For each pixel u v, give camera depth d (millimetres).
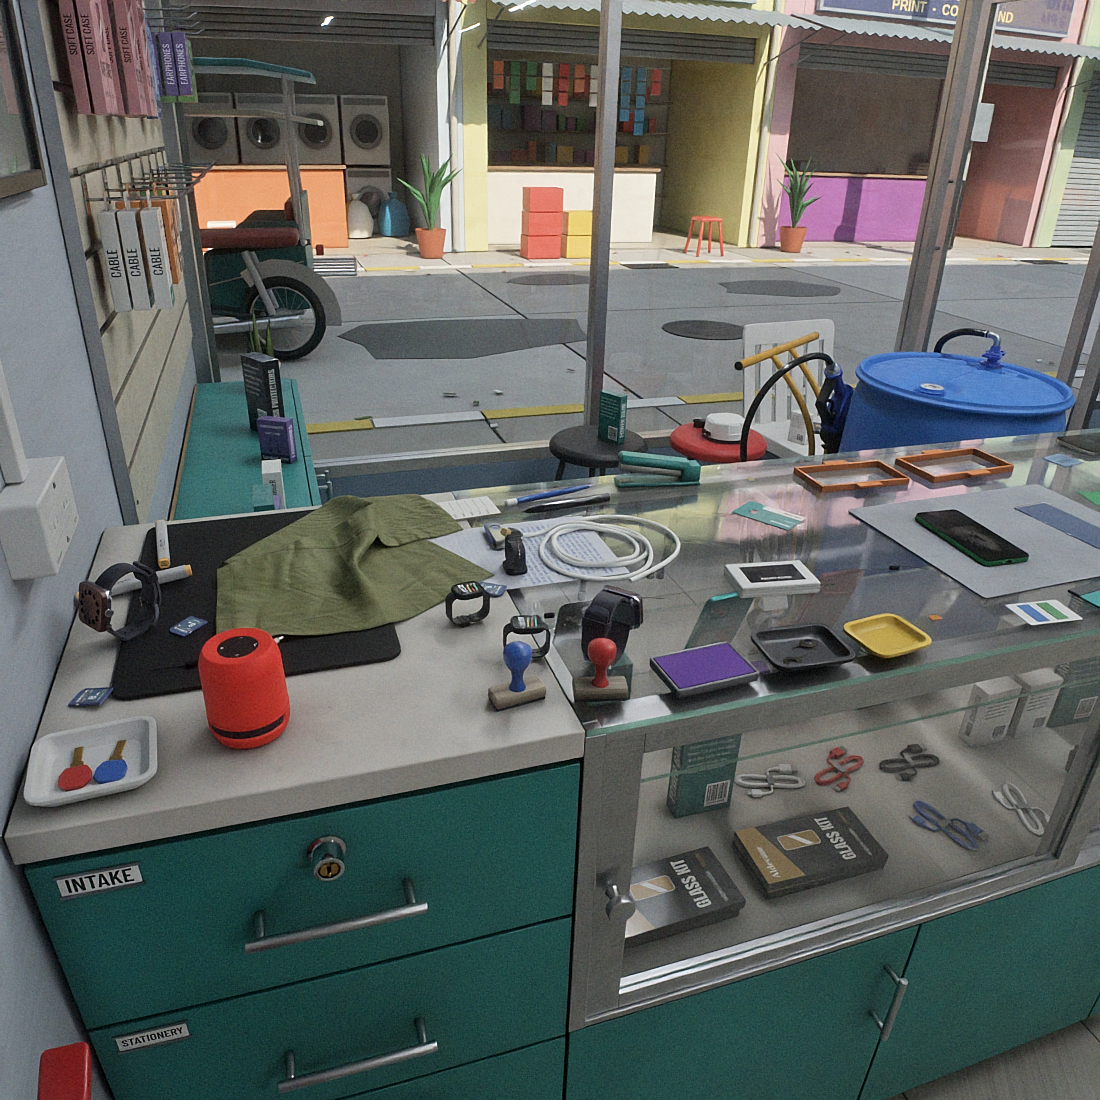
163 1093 776
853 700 836
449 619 893
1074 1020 1389
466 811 735
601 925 868
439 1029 858
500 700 749
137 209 1137
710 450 2733
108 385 1130
